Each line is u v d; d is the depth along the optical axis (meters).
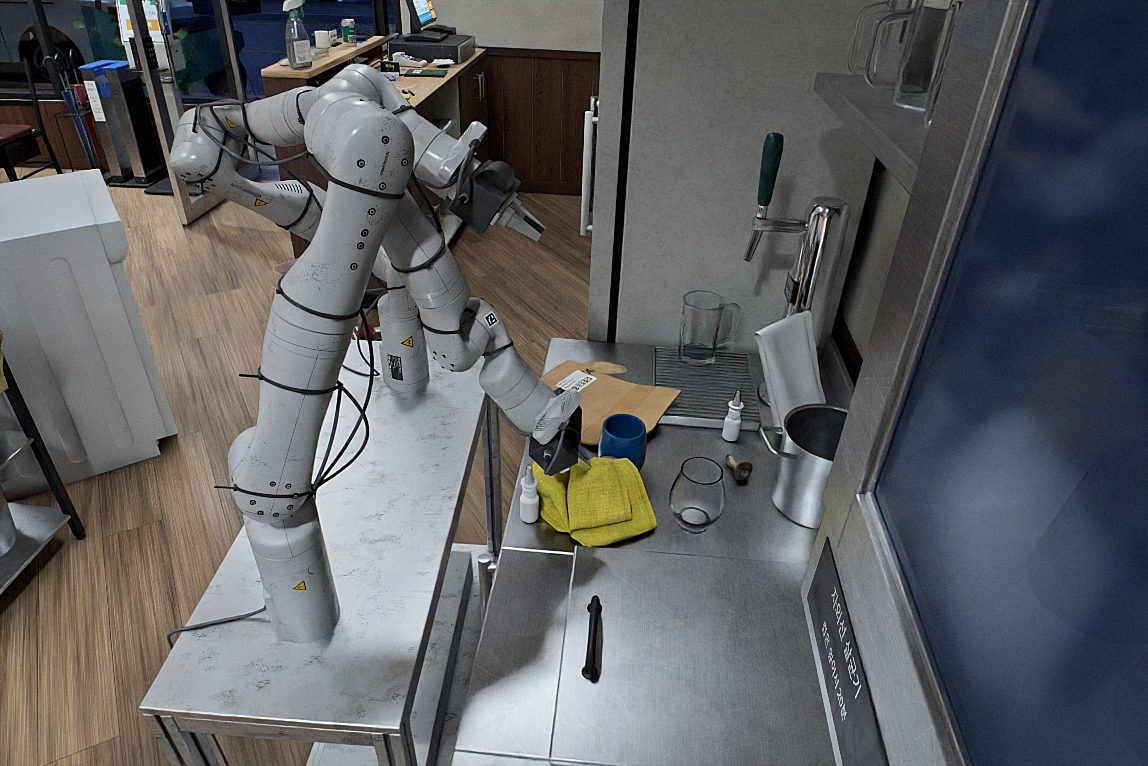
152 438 2.533
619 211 1.483
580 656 0.920
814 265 1.265
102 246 2.157
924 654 0.300
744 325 1.588
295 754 1.686
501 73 4.661
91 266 2.164
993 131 0.280
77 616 1.979
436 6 4.468
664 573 1.042
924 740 0.284
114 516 2.311
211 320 3.412
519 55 4.586
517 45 4.557
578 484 1.129
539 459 1.046
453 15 4.489
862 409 0.391
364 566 1.142
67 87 4.698
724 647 0.939
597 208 1.471
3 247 2.004
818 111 1.330
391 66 3.692
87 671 1.837
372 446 1.394
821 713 0.863
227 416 2.786
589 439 1.309
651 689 0.884
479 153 4.577
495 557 2.054
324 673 0.979
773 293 1.540
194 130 1.036
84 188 2.381
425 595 1.099
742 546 1.111
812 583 0.468
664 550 1.098
